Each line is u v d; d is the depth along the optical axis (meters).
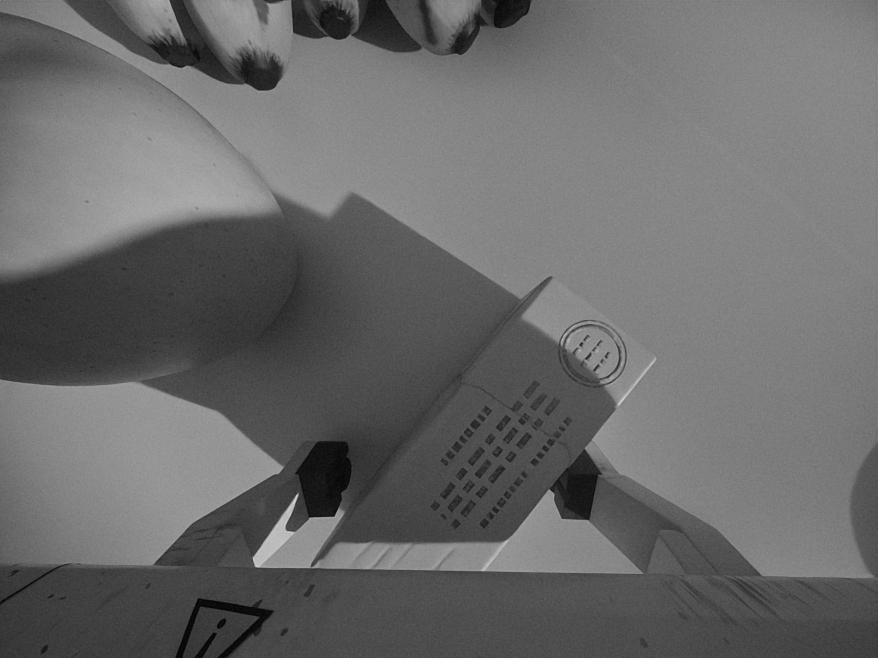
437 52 0.106
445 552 0.072
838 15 0.112
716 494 0.102
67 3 0.126
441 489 0.074
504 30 0.117
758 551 0.100
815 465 0.101
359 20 0.111
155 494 0.110
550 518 0.103
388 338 0.110
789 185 0.108
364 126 0.117
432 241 0.112
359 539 0.074
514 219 0.112
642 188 0.111
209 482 0.109
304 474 0.081
